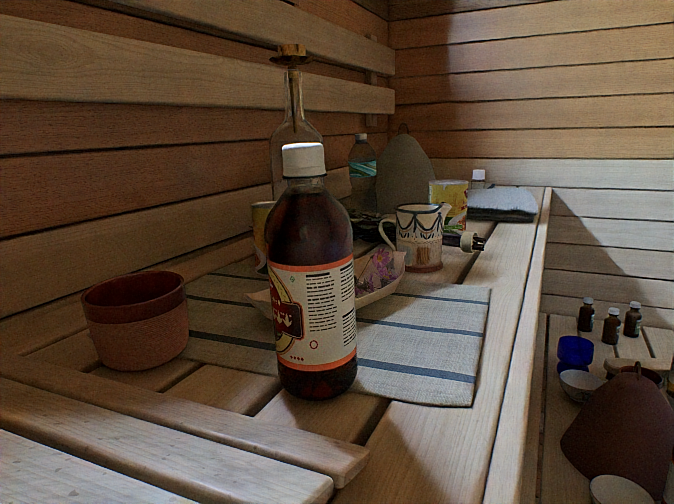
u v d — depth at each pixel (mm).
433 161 1672
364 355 428
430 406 352
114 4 639
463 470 286
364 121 1501
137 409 297
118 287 456
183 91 711
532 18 1427
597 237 1505
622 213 1457
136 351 400
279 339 353
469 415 340
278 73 944
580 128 1457
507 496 265
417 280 639
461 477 280
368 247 825
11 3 520
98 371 417
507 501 262
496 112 1540
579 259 1545
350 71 1367
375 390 373
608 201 1465
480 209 1003
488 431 322
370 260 633
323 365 346
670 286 1450
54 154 594
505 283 618
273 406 358
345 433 324
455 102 1599
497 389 372
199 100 744
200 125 815
